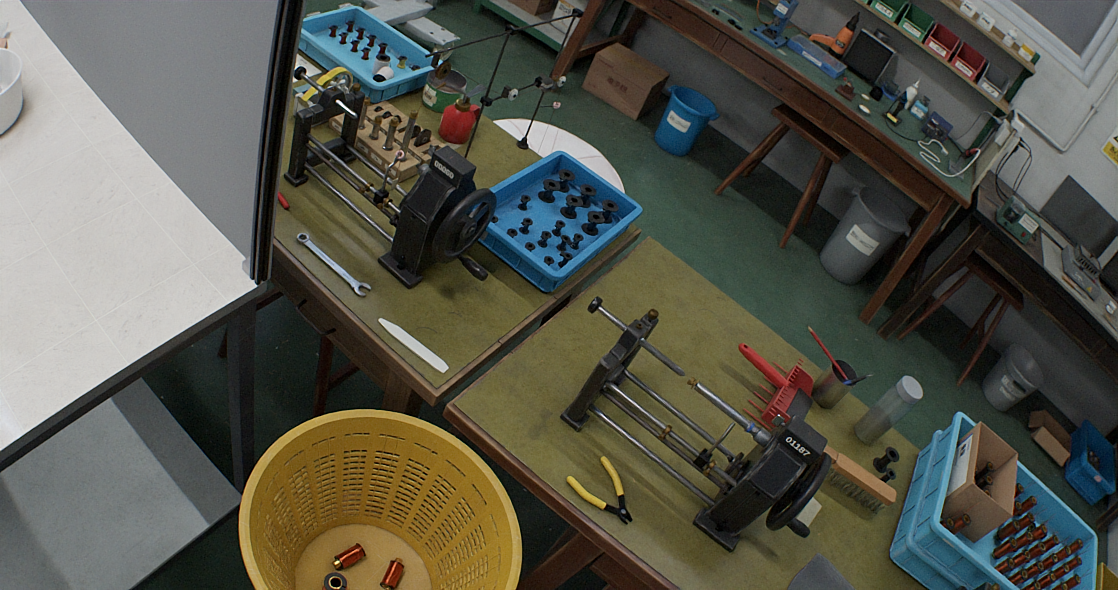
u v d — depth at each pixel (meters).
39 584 1.049
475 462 1.096
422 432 1.111
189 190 1.005
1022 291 2.576
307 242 1.279
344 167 1.283
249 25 0.749
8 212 0.857
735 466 1.111
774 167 3.752
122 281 0.869
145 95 0.974
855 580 1.157
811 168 3.627
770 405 1.360
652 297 1.513
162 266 0.914
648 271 1.569
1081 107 2.606
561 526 1.877
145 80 0.956
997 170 2.809
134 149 1.044
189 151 0.955
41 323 0.770
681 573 1.068
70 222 0.896
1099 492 2.701
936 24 2.752
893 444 1.452
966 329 3.402
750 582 1.093
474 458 1.099
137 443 1.364
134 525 1.237
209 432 1.690
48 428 0.703
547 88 1.547
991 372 3.035
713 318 1.535
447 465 1.123
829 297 3.101
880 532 1.258
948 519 1.139
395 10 3.176
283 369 1.911
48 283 0.814
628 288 1.507
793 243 3.306
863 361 2.862
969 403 2.945
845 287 3.211
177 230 0.967
